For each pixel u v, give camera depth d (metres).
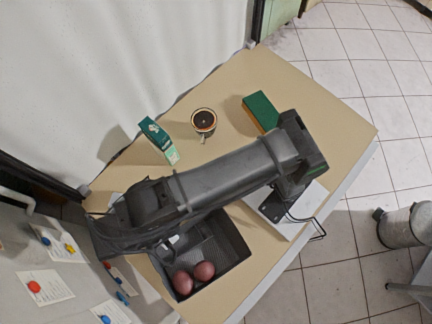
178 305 0.701
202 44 0.783
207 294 0.712
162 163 0.830
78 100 0.564
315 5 2.019
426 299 1.200
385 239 1.468
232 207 0.789
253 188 0.320
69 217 1.568
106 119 0.683
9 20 0.324
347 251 1.519
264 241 0.758
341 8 2.180
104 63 0.556
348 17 2.142
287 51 1.984
